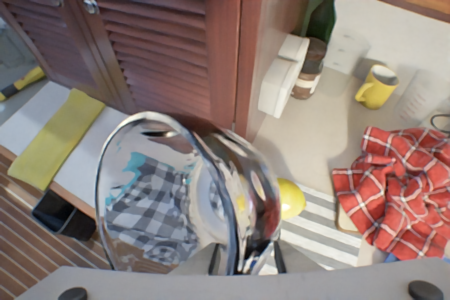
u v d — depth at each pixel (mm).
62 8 367
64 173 505
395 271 53
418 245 413
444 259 408
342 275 55
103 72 479
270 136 574
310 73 578
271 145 561
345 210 461
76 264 1176
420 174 441
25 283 1107
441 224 421
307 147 561
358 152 557
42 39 485
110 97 557
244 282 56
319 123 599
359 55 642
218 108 411
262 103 430
